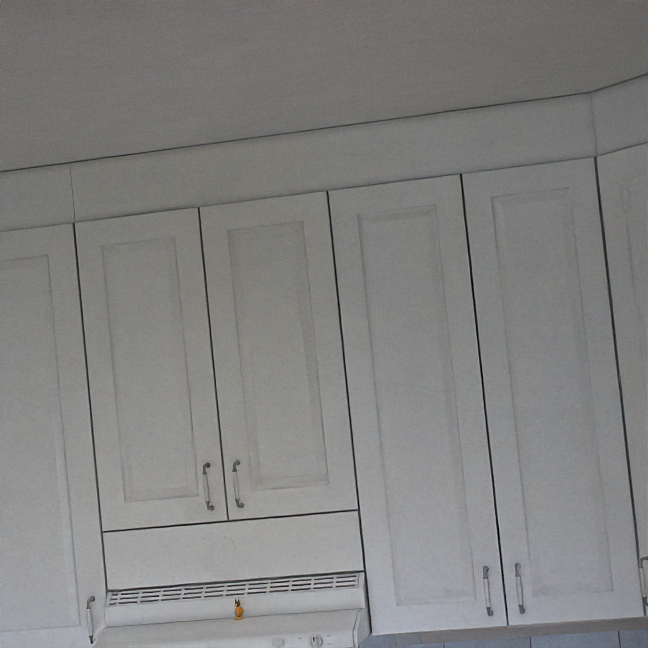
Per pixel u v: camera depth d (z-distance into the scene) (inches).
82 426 140.31
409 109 132.49
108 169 141.18
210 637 131.35
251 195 138.43
